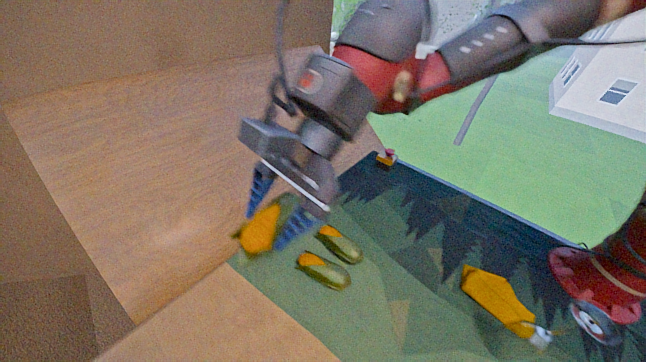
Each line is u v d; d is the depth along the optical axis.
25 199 0.794
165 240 0.755
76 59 0.715
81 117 0.730
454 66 0.284
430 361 0.380
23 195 0.784
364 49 0.193
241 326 0.418
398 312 0.445
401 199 0.707
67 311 0.929
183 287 0.741
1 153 0.685
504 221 0.643
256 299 0.458
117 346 0.380
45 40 0.638
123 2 0.728
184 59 0.969
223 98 1.030
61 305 0.934
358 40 0.193
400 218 0.644
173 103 0.906
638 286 0.382
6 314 0.780
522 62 0.266
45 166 0.646
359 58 0.197
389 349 0.395
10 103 0.639
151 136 0.828
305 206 0.227
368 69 0.199
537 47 0.244
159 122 0.857
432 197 0.718
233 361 0.374
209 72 1.033
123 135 0.781
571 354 0.382
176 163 0.846
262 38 1.192
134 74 0.860
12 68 0.614
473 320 0.433
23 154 0.730
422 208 0.678
